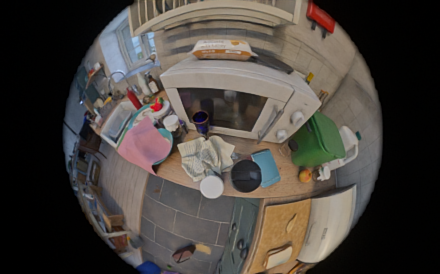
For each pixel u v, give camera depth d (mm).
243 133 350
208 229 744
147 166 257
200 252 514
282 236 153
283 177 303
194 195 979
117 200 643
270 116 246
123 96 622
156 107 297
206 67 183
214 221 812
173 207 859
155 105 294
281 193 269
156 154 303
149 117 427
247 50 182
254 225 285
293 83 173
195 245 580
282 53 296
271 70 202
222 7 82
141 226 557
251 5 63
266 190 280
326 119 218
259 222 223
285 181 293
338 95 269
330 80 261
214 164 282
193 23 223
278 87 164
